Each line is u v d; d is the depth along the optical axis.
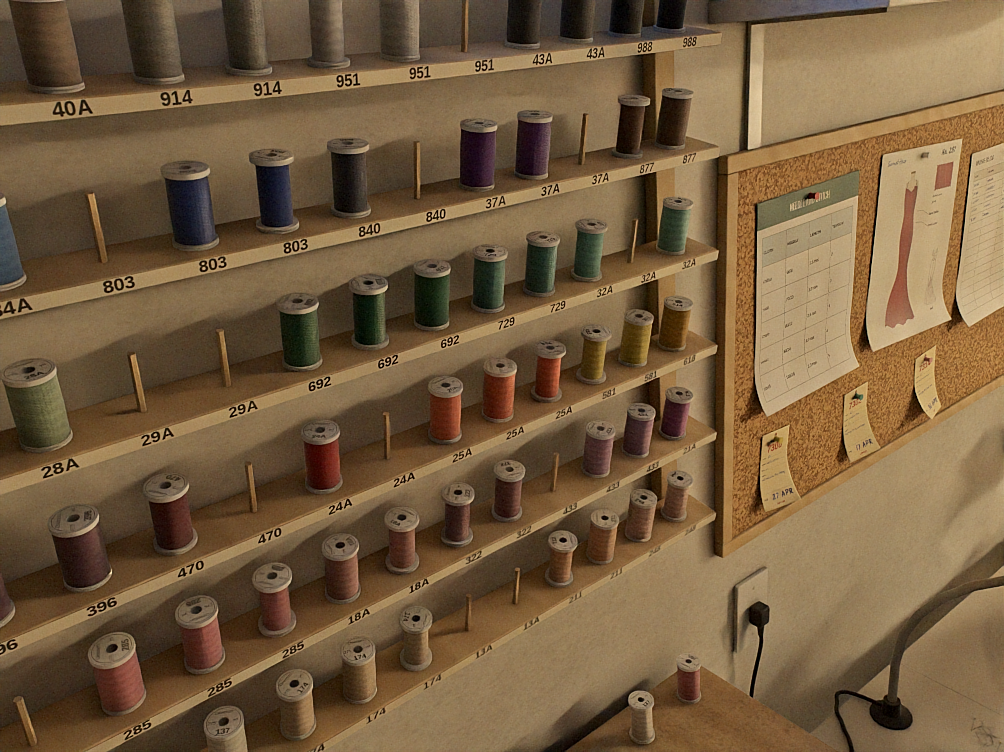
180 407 0.600
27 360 0.545
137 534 0.638
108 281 0.537
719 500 1.133
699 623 1.191
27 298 0.512
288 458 0.730
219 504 0.671
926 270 1.324
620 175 0.789
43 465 0.540
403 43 0.634
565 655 1.026
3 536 0.607
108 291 0.539
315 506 0.674
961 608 1.566
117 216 0.602
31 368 0.539
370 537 0.804
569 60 0.721
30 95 0.500
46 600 0.580
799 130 1.064
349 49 0.678
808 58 1.040
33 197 0.568
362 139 0.640
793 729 1.021
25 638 0.559
